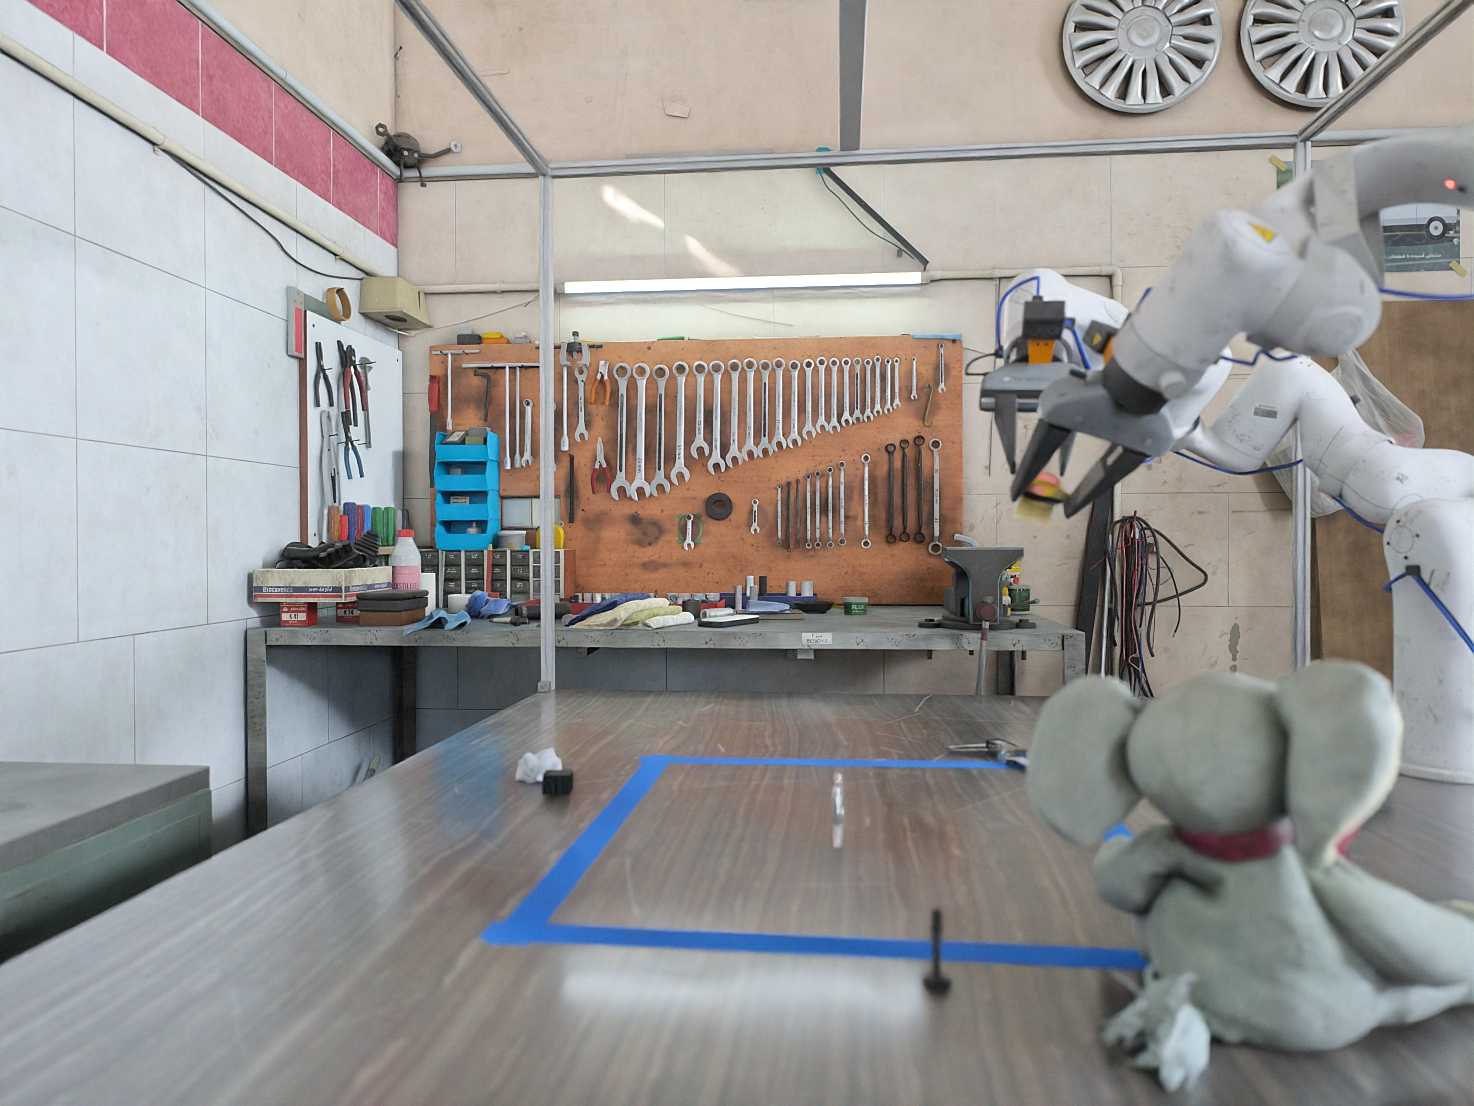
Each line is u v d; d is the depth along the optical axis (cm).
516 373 269.0
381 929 67.4
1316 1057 50.5
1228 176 255.1
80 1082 48.5
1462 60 250.5
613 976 60.1
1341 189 74.7
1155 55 252.8
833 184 264.8
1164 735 53.4
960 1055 50.8
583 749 124.8
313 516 227.3
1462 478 116.8
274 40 217.3
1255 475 255.0
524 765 109.7
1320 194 75.8
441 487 259.0
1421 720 109.8
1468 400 245.6
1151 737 54.3
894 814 95.1
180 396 183.7
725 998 57.2
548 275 172.6
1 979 59.9
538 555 257.9
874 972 60.5
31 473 149.4
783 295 266.3
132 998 57.4
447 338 275.4
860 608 230.2
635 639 194.8
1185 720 52.9
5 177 144.8
